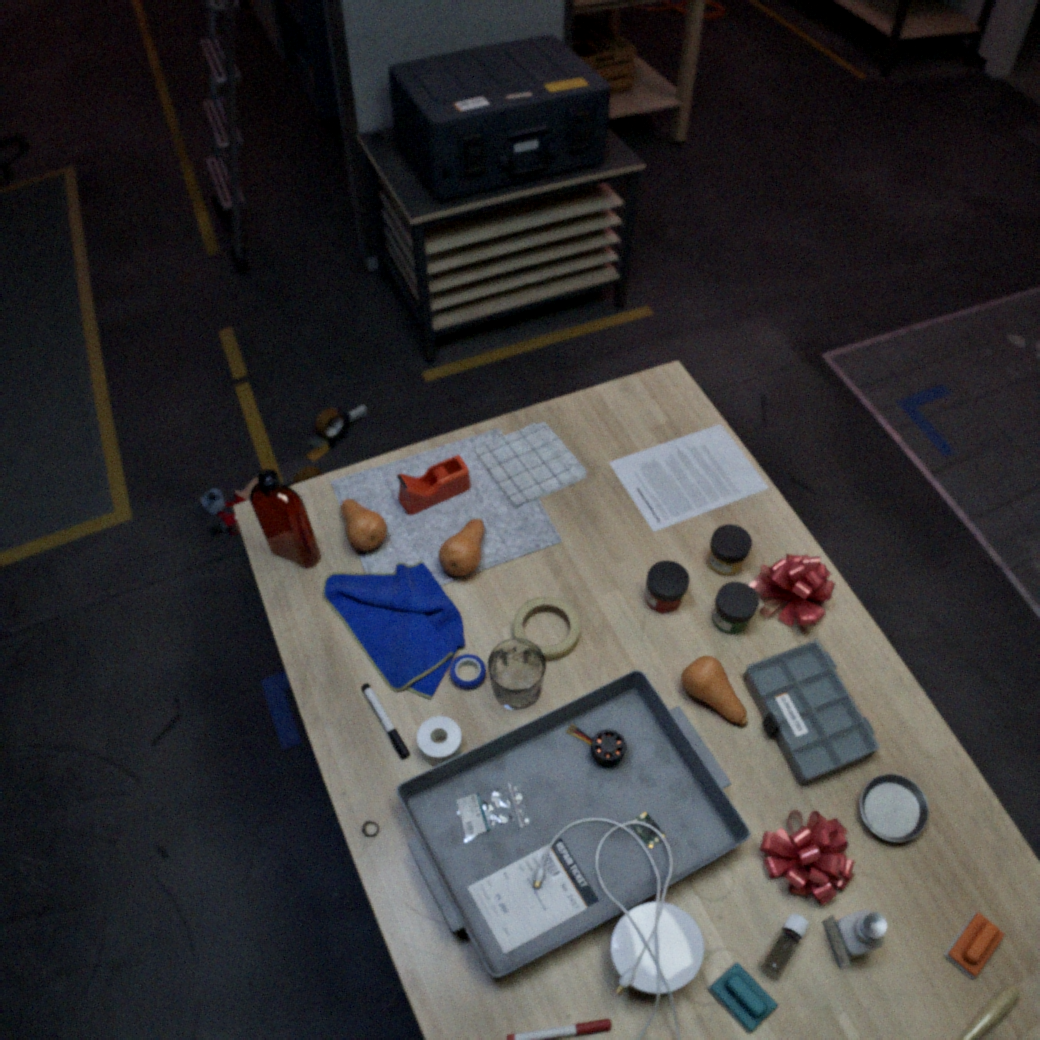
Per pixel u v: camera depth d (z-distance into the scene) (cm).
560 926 114.8
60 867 197.6
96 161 373.6
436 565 147.5
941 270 331.8
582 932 109.7
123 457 271.4
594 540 151.2
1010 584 248.3
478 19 259.8
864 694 135.2
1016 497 267.0
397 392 287.6
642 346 301.4
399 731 131.1
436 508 154.1
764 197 355.4
